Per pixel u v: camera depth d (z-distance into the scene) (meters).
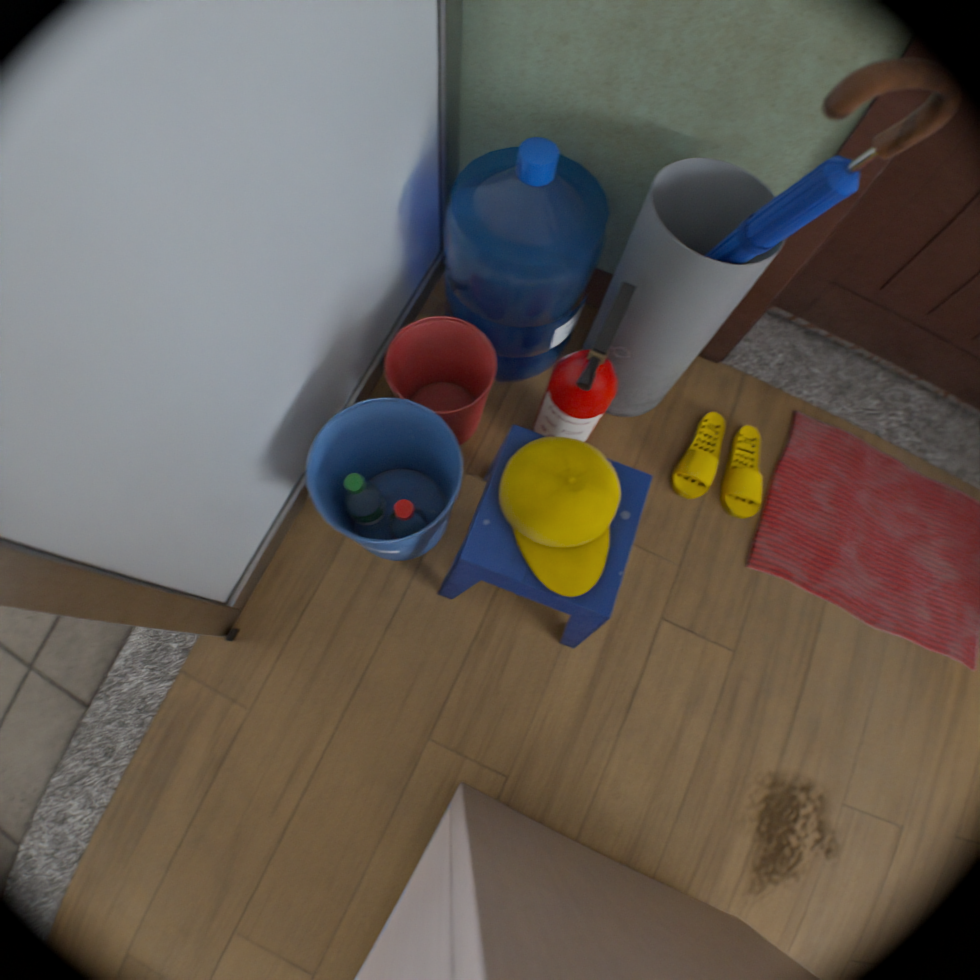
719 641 1.006
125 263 0.436
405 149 0.814
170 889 0.832
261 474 0.851
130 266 0.443
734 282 0.723
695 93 0.716
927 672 0.998
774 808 0.914
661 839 0.894
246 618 0.984
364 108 0.659
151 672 0.945
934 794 0.922
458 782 0.914
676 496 1.093
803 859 0.886
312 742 0.923
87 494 0.510
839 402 1.180
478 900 0.412
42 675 0.931
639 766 0.932
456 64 0.802
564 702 0.962
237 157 0.501
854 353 1.225
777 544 1.062
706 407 1.159
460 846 0.576
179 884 0.836
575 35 0.715
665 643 1.001
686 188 0.804
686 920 0.642
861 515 1.091
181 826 0.867
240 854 0.859
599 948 0.423
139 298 0.469
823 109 0.383
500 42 0.770
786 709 0.970
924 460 1.146
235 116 0.471
